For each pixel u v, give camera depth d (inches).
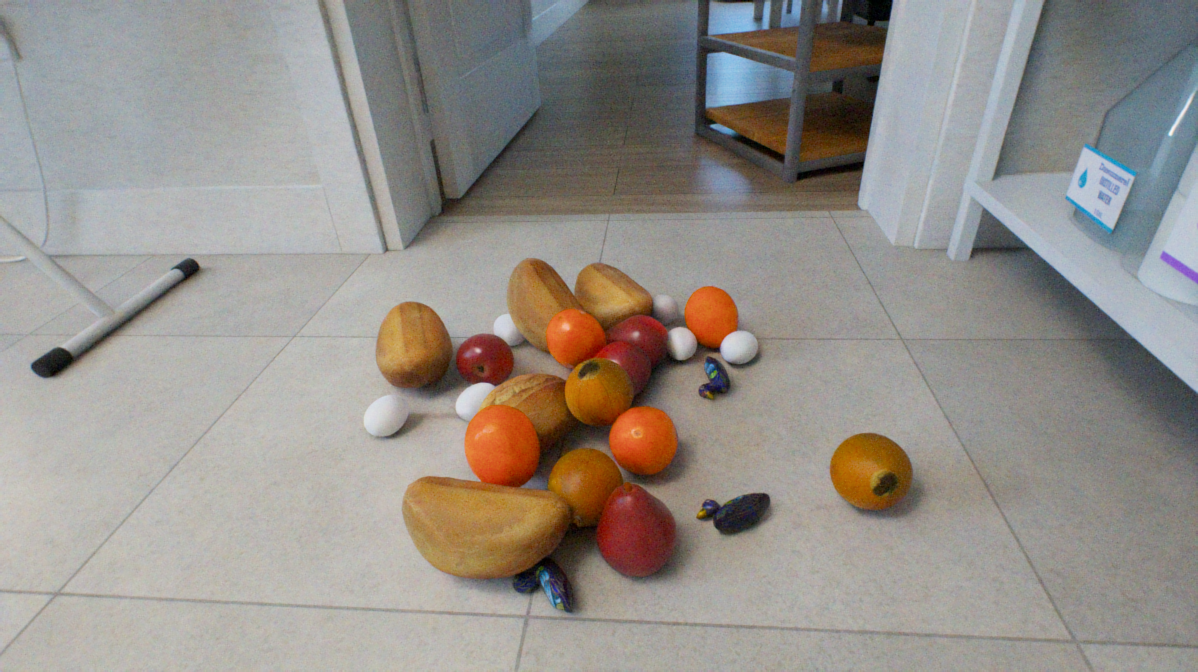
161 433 30.85
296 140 44.04
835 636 20.44
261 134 44.02
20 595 23.24
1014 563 22.41
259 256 48.39
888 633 20.44
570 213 52.92
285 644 21.11
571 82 100.30
